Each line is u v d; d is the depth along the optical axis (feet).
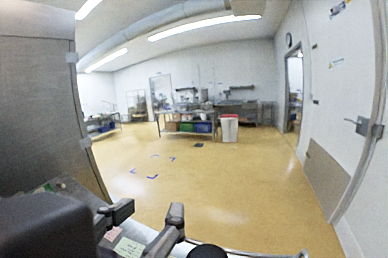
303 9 4.175
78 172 3.000
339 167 2.782
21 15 1.069
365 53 1.445
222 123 10.809
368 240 1.099
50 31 1.821
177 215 0.291
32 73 1.713
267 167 6.840
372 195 1.423
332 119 3.380
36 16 1.368
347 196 2.221
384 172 1.223
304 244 2.417
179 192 5.799
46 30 1.719
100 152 10.905
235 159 8.219
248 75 14.799
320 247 2.091
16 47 1.220
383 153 1.320
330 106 3.478
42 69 1.920
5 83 1.190
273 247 2.712
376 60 1.206
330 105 3.473
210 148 10.238
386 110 1.255
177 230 0.237
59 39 2.112
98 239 0.186
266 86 14.322
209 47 15.512
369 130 1.676
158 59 18.745
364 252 1.056
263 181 5.785
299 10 4.620
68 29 2.243
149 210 4.771
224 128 10.877
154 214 4.572
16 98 1.463
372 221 1.195
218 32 11.705
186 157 9.151
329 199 2.962
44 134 2.155
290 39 7.070
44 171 2.099
